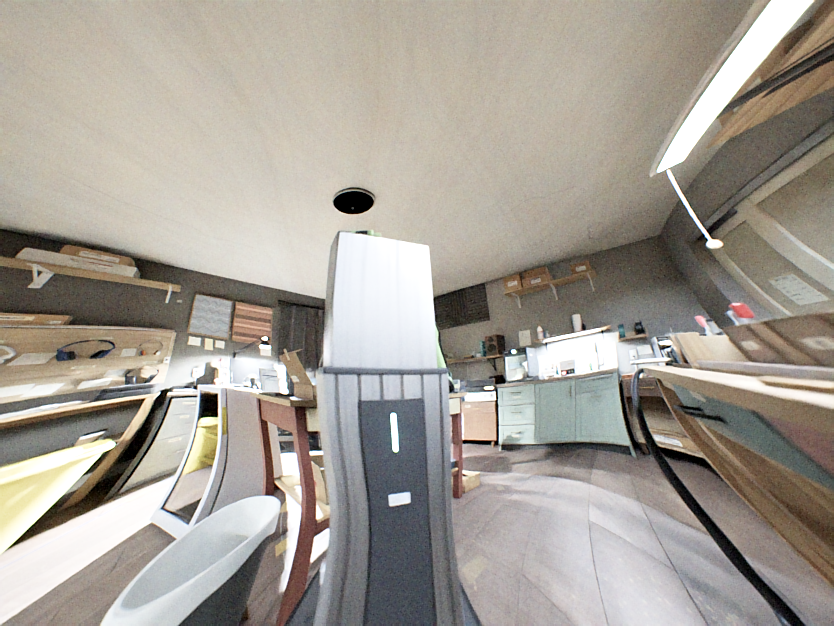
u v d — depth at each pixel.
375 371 0.535
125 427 2.100
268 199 1.760
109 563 1.201
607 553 0.981
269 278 3.311
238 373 2.739
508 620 0.773
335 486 0.420
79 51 1.063
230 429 1.336
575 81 1.058
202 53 0.980
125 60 1.046
